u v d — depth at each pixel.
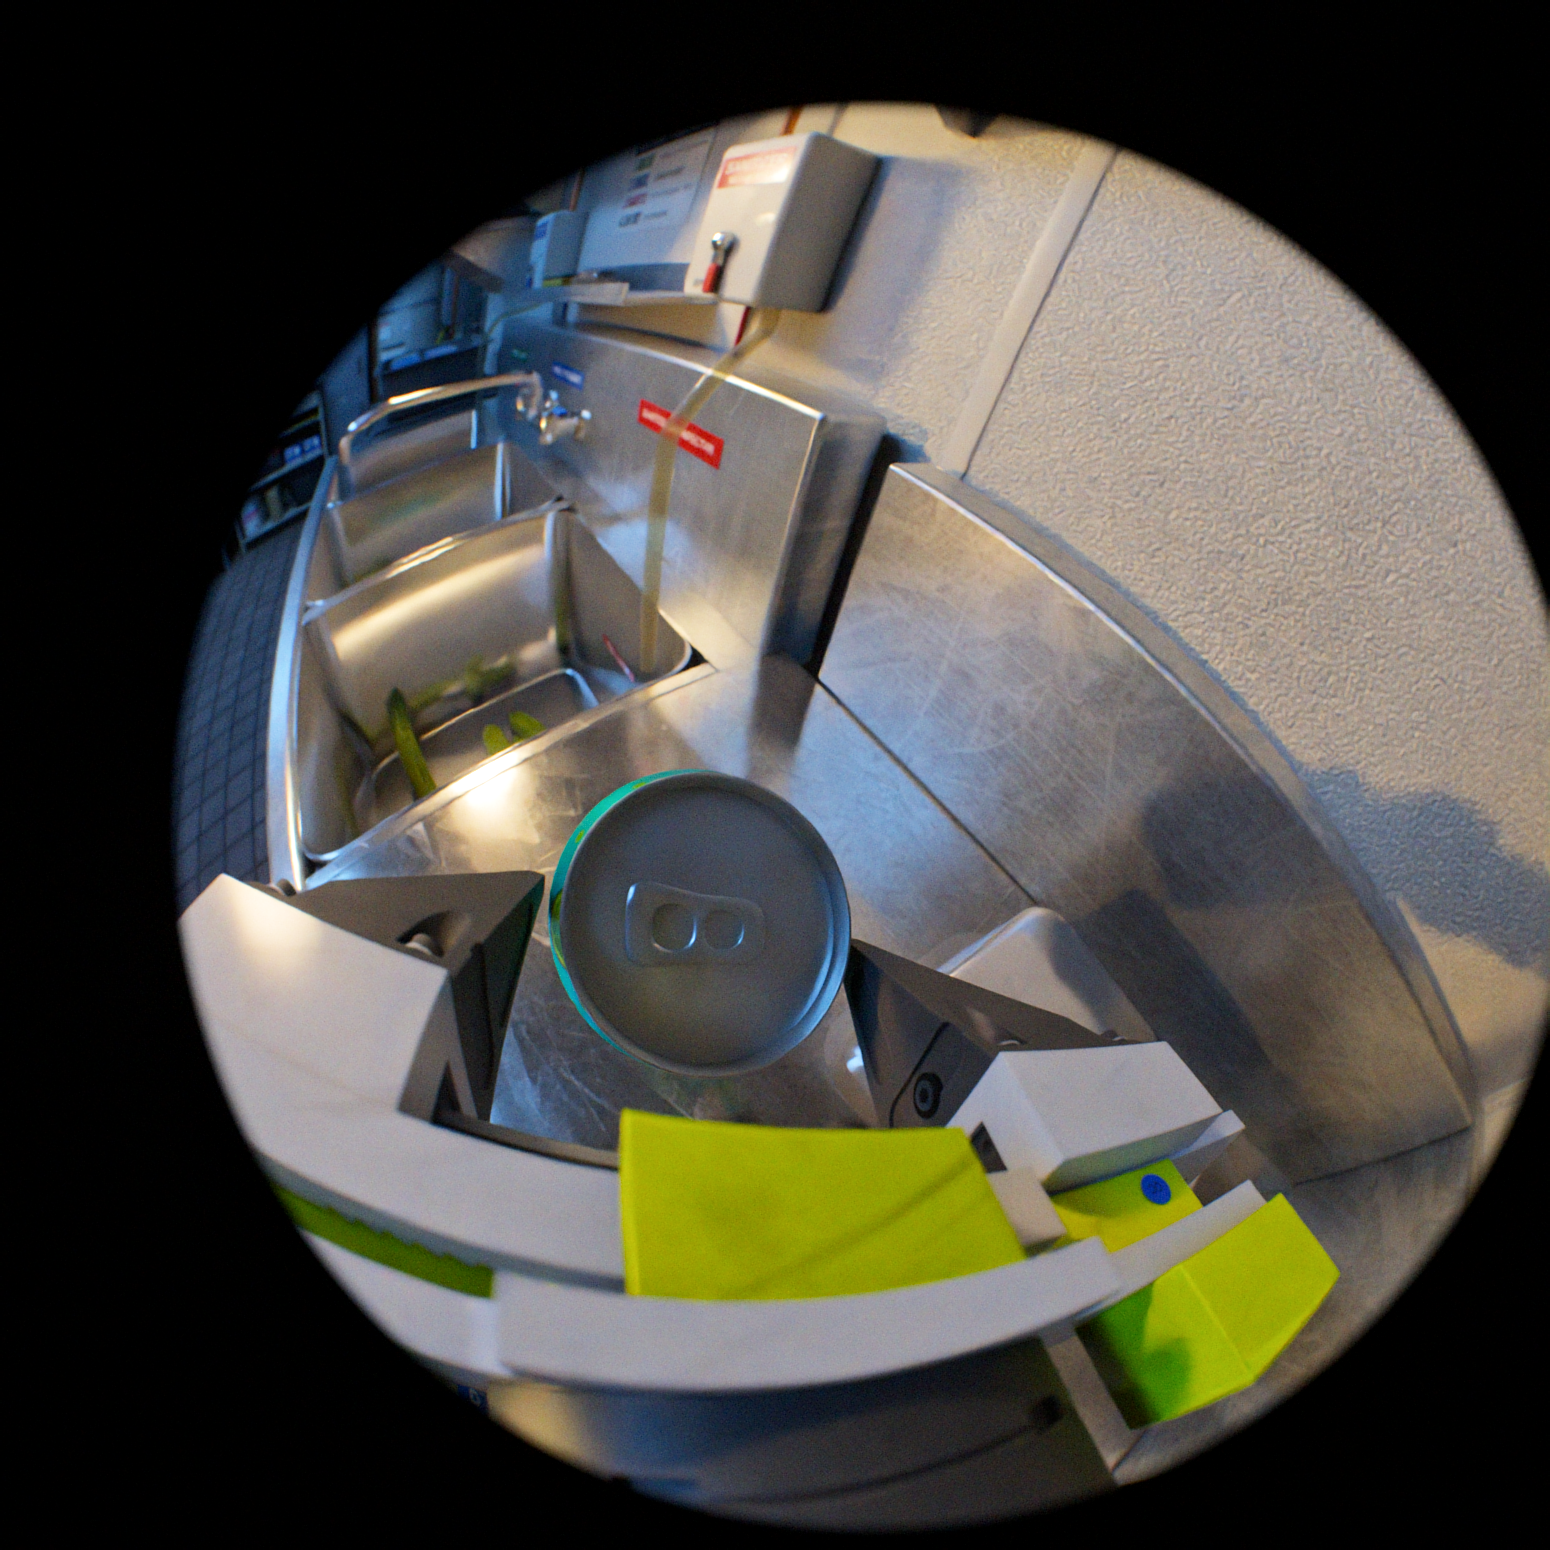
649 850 0.102
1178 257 0.156
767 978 0.110
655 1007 0.098
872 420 0.352
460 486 0.679
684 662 0.472
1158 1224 0.055
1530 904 0.149
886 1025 0.104
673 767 0.407
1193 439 0.237
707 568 0.504
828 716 0.484
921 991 0.101
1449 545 0.140
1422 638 0.181
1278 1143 0.323
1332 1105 0.272
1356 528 0.187
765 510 0.408
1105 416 0.269
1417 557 0.162
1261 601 0.261
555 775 0.370
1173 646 0.298
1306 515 0.209
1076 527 0.331
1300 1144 0.304
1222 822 0.287
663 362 0.396
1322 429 0.169
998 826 0.427
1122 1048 0.082
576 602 0.688
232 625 1.030
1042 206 0.180
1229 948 0.314
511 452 0.700
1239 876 0.290
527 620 0.671
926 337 0.313
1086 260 0.197
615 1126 0.257
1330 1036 0.264
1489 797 0.170
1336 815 0.275
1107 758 0.331
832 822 0.423
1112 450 0.280
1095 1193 0.060
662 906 0.102
